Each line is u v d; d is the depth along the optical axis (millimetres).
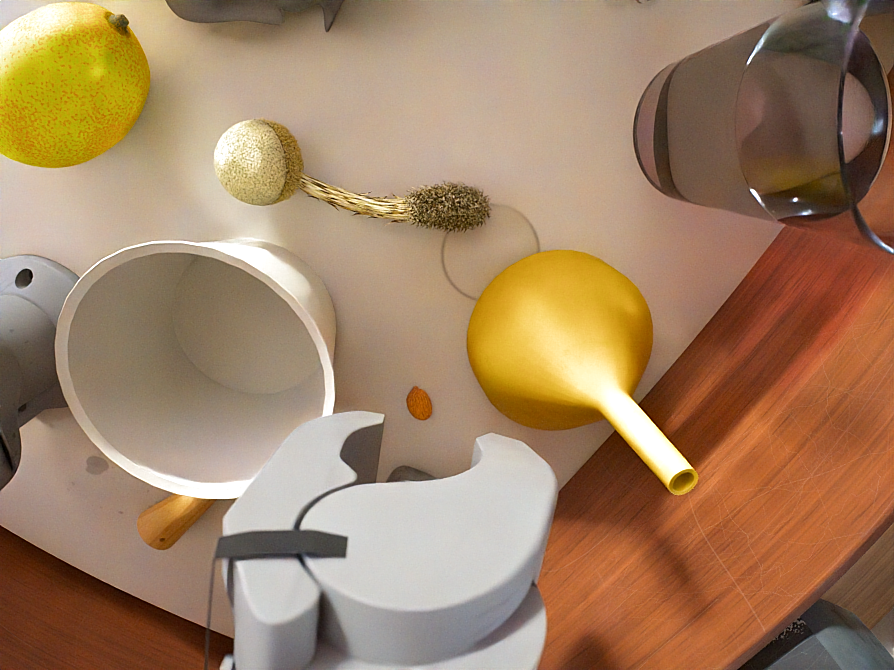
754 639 167
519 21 232
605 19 235
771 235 286
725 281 294
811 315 231
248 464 224
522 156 256
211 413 257
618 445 310
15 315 219
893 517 150
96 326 196
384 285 274
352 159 249
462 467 323
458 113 246
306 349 280
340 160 248
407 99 241
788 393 220
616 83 247
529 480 121
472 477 118
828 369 207
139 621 352
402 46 232
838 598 214
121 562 329
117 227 248
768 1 236
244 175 208
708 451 245
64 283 244
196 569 336
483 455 136
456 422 310
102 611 338
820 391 205
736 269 292
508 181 260
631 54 242
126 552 326
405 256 269
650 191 269
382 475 319
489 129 250
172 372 256
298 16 222
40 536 316
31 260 239
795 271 256
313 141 244
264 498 92
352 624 69
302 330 276
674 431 275
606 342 221
